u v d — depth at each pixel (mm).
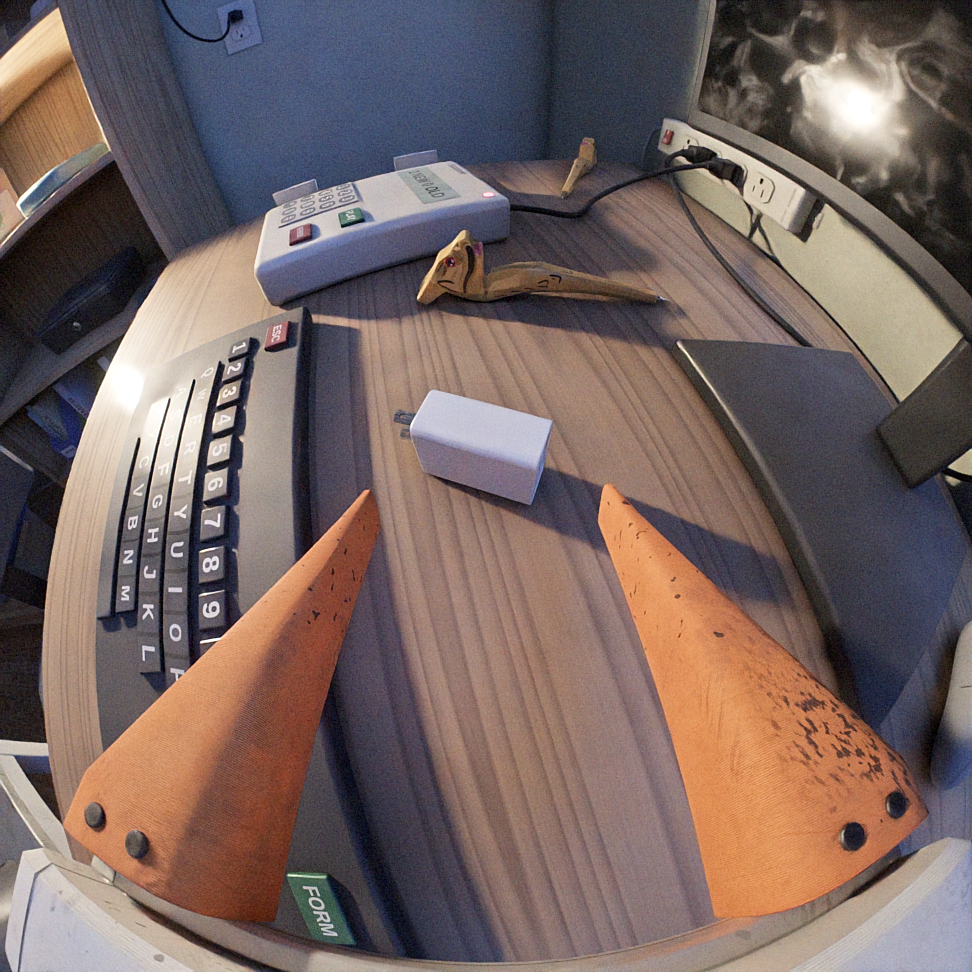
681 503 160
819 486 146
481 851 96
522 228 282
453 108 542
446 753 115
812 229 230
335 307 234
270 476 153
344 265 234
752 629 57
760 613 133
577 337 211
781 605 134
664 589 73
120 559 130
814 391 175
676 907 75
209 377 183
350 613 91
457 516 160
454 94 514
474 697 125
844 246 204
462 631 137
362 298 237
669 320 221
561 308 225
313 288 240
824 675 115
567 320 219
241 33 256
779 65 86
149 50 165
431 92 500
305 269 223
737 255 277
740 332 218
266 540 139
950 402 100
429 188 250
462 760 114
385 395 193
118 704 99
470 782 110
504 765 113
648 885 83
